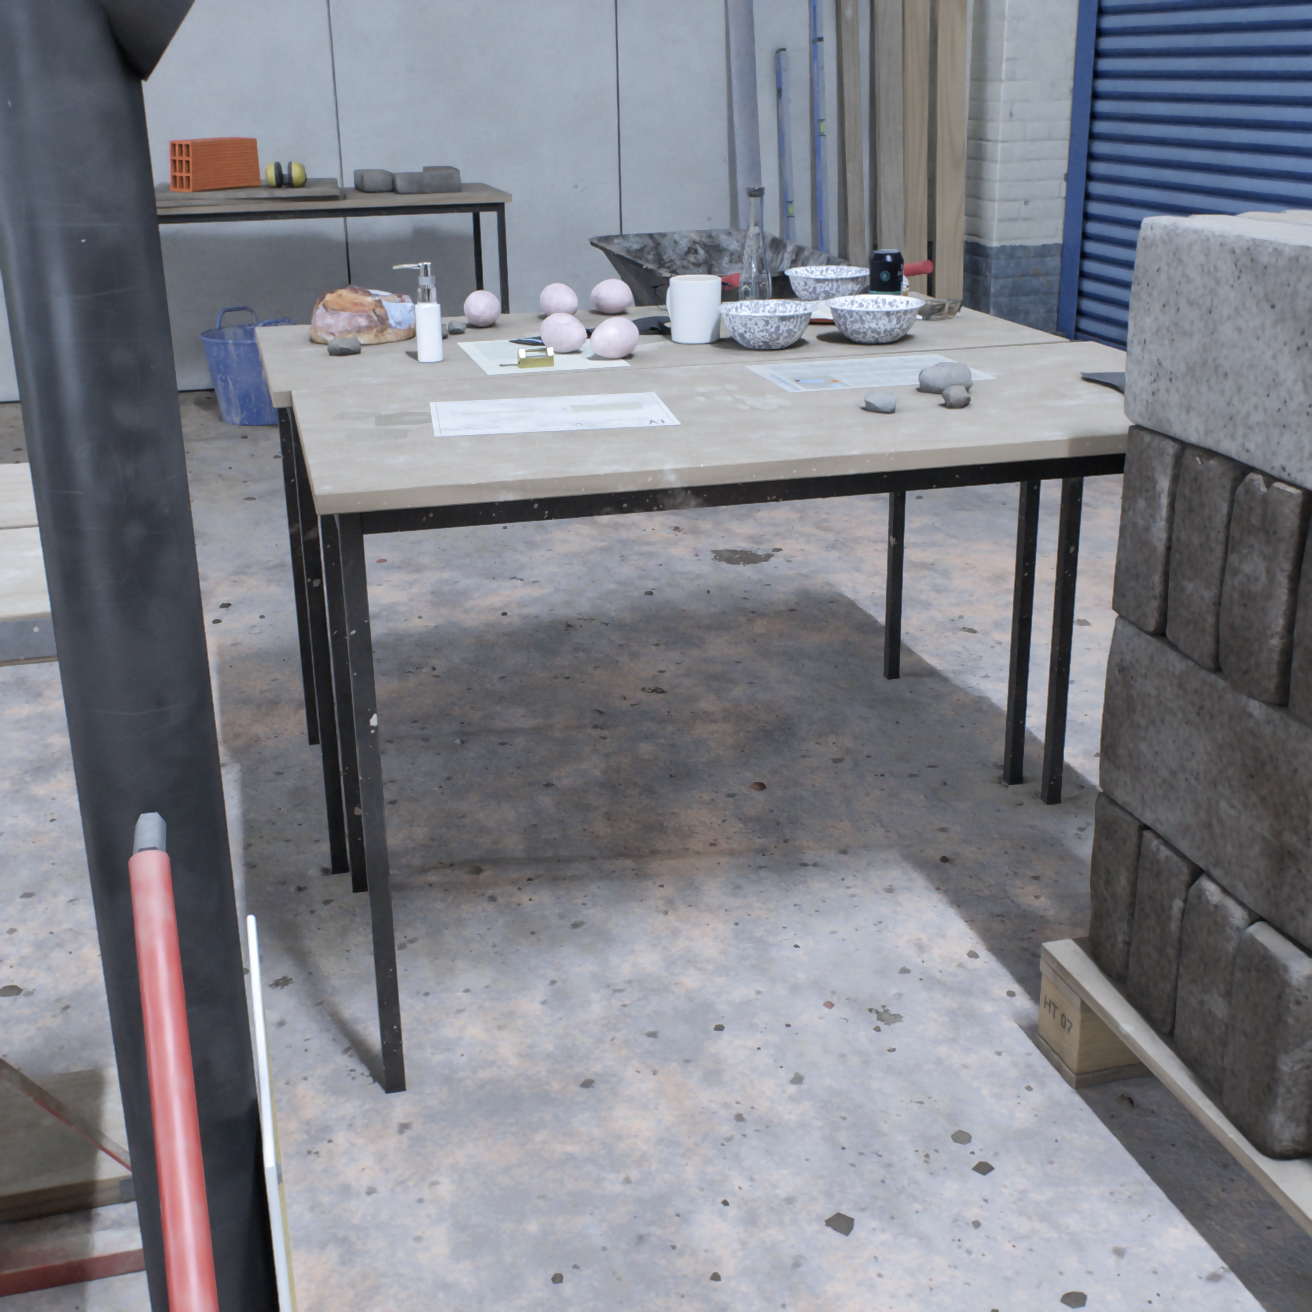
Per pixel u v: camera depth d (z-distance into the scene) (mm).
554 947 2329
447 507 1791
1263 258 1527
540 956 2307
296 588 2934
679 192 6536
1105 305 6488
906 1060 2054
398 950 2329
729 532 4338
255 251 6201
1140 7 6050
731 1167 1863
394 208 5423
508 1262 1723
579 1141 1912
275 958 2315
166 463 420
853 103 6464
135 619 423
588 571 4030
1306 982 1559
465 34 6146
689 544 4238
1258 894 1643
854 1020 2141
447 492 1762
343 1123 1953
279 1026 2151
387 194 5558
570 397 2188
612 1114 1960
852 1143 1900
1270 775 1603
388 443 1948
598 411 2098
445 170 5726
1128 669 1842
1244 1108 1660
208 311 6227
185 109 5985
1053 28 6435
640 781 2857
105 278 397
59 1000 2221
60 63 379
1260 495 1556
